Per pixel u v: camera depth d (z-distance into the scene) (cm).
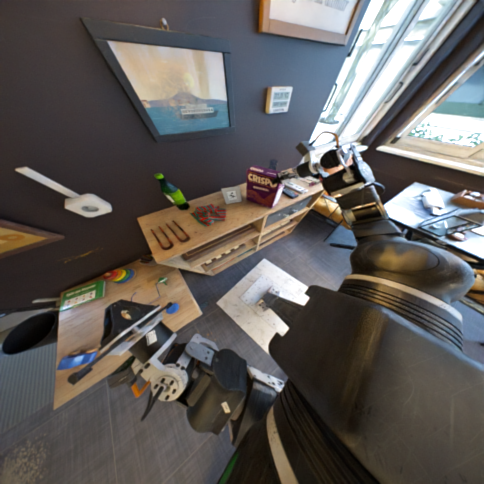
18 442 65.9
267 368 83.2
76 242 54.0
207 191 69.3
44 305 74.7
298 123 64.3
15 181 32.5
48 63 23.5
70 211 43.9
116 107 31.4
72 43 23.2
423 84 95.5
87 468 61.6
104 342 19.7
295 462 8.1
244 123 50.4
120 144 37.0
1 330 91.5
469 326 98.1
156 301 68.4
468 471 5.9
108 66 26.7
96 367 52.8
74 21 21.9
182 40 27.4
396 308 12.3
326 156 32.2
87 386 49.5
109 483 59.4
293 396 10.9
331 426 7.1
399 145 125.8
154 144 41.1
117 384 20.6
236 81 39.1
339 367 8.7
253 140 58.7
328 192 35.5
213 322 98.6
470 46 77.8
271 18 32.2
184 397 21.1
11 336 61.4
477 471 5.9
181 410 72.5
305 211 106.6
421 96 99.1
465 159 104.6
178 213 61.0
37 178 33.3
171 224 56.4
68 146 32.4
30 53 22.1
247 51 35.2
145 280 75.4
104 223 53.7
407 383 7.6
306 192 72.9
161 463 62.5
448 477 5.8
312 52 43.2
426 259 14.6
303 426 9.0
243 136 54.6
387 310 10.2
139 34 24.5
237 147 57.3
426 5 55.7
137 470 61.4
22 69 22.8
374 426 6.6
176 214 60.6
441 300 12.3
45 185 35.8
